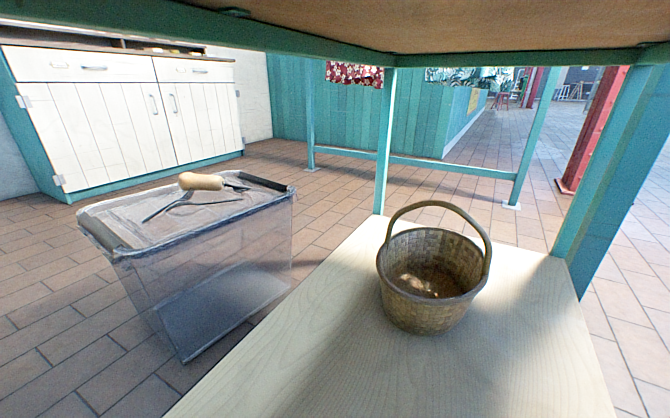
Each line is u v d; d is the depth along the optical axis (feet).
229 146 8.529
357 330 1.948
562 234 2.714
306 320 2.024
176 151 7.118
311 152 7.595
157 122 6.561
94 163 5.684
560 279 2.482
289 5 1.029
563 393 1.567
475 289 1.742
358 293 2.288
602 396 1.555
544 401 1.527
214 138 8.004
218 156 8.451
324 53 1.774
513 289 2.354
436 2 0.966
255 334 1.908
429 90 8.509
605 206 2.700
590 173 2.433
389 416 1.449
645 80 2.071
